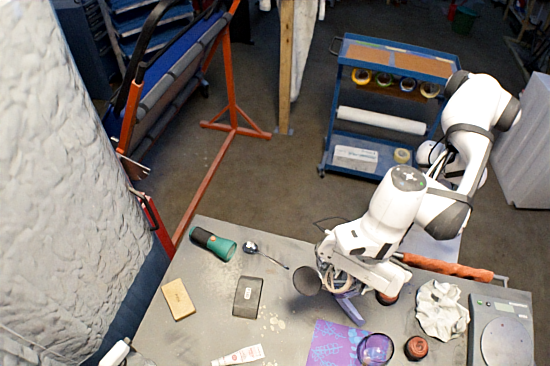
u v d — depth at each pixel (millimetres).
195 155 2568
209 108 2941
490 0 5372
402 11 4487
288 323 898
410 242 1264
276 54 3549
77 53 2643
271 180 2403
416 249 1243
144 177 1377
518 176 2137
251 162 2516
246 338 872
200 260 1022
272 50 3608
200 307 927
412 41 3841
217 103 2986
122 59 2450
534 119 1932
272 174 2439
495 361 745
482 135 632
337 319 903
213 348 854
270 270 1001
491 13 4851
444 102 1828
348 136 2514
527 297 908
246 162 2516
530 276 1870
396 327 882
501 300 886
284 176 2426
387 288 682
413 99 1936
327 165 2289
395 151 2356
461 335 854
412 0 4847
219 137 2695
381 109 2931
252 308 893
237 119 2837
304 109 2921
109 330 799
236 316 906
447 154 734
